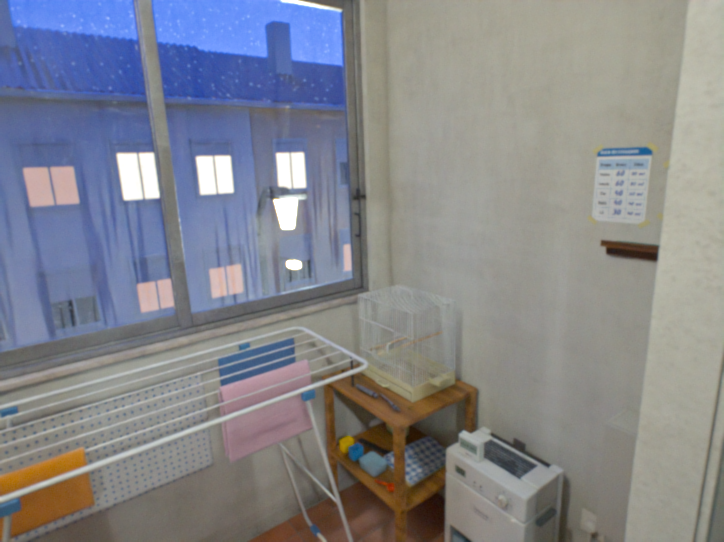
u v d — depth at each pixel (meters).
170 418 1.452
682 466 0.629
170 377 1.646
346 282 2.107
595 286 1.416
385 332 2.248
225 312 1.777
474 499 1.612
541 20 1.412
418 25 1.813
